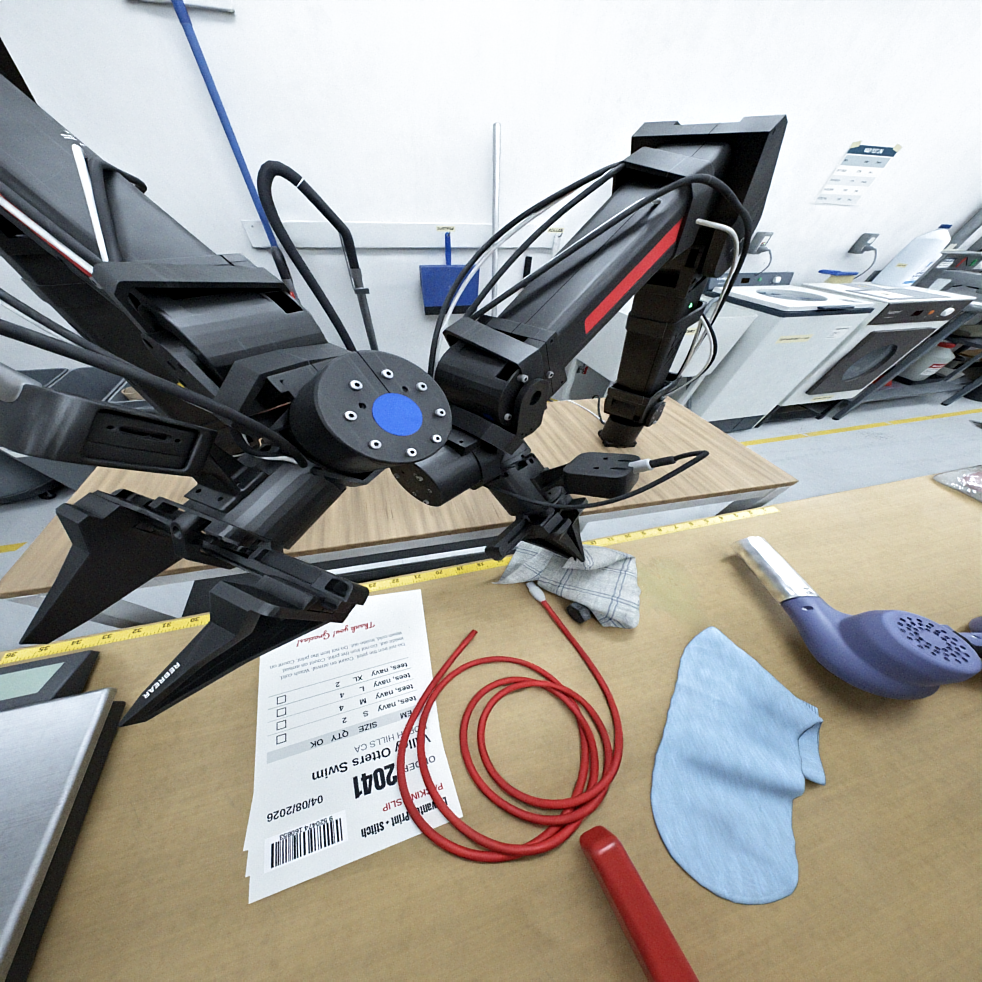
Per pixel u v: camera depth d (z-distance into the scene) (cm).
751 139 19.9
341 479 18.8
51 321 13.2
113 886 21.7
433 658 32.8
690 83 116.6
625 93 114.9
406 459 14.8
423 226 131.2
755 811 25.0
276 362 15.0
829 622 31.4
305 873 22.3
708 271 28.2
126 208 16.0
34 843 20.2
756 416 209.3
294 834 23.6
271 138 105.0
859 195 162.2
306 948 20.2
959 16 118.4
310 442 14.9
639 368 42.6
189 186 109.4
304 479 17.5
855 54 120.3
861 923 21.4
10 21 80.6
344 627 34.7
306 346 16.7
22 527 146.3
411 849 23.3
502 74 105.1
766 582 36.9
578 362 190.7
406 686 30.8
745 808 25.1
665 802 25.2
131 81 91.0
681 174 20.3
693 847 23.6
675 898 22.0
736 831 24.0
